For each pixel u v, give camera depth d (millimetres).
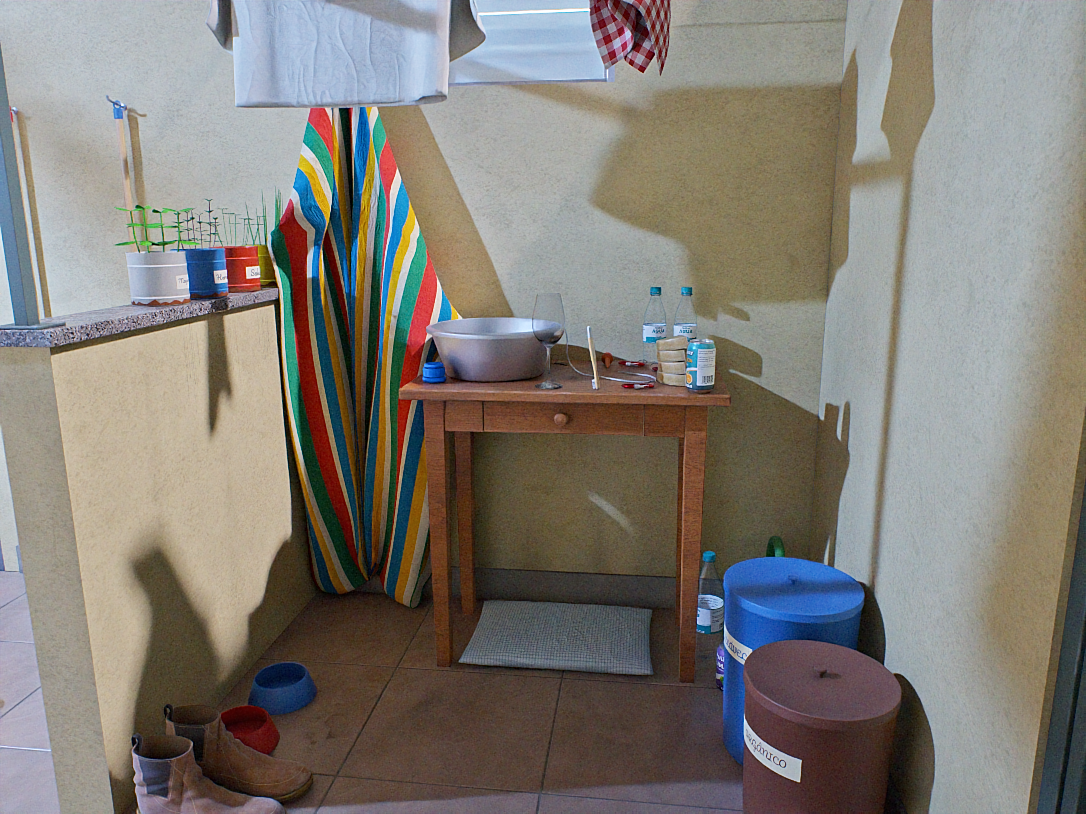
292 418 2405
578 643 2222
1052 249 1029
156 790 1597
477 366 2063
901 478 1606
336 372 2425
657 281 2352
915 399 1534
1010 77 1160
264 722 1972
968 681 1260
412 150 2364
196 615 1951
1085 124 958
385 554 2594
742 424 2409
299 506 2527
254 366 2215
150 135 2458
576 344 2423
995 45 1212
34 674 2207
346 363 2452
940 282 1417
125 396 1665
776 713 1427
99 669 1603
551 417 2029
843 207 2128
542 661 2179
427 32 1761
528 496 2547
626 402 1942
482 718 1995
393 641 2364
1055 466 1010
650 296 2363
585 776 1784
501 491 2556
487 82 2368
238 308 2120
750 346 2356
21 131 2509
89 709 1609
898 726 1591
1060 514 995
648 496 2495
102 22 2403
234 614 2135
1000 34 1196
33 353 1456
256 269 2209
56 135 2497
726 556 2504
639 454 2470
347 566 2587
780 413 2387
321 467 2492
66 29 2422
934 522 1421
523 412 2036
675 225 2311
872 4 1892
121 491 1659
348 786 1759
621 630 2296
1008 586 1131
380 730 1951
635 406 1994
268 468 2311
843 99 2154
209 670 2016
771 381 2370
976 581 1239
